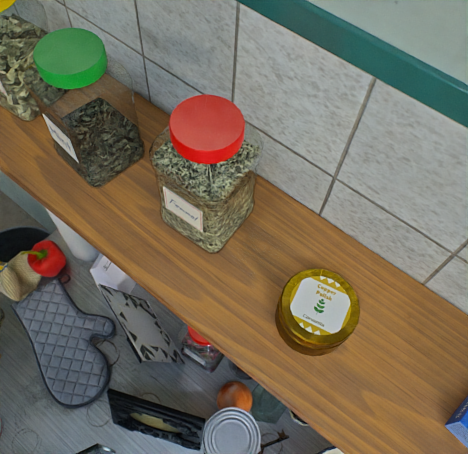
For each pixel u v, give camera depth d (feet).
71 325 3.462
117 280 3.331
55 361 3.331
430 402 1.617
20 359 3.415
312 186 1.867
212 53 1.699
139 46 1.977
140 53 2.009
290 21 1.357
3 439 3.156
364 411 1.593
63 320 3.477
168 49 1.857
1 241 5.690
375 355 1.688
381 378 1.650
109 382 3.364
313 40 1.351
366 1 1.194
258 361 1.660
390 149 1.463
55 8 2.216
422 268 1.774
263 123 1.790
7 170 2.009
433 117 1.280
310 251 1.881
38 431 3.189
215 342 1.690
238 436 2.628
